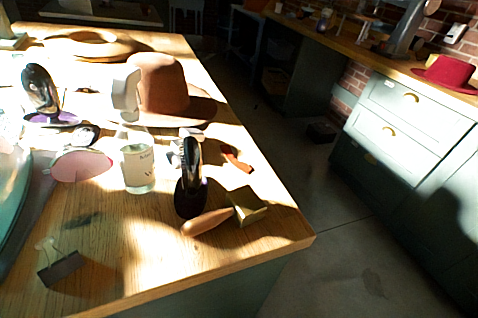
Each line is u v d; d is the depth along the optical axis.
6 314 0.307
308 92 2.441
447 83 1.216
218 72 3.305
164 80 0.682
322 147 2.231
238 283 0.519
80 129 0.607
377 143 1.492
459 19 1.531
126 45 1.076
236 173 0.588
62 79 0.811
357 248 1.417
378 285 1.257
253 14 2.881
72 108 0.688
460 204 1.128
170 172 0.553
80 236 0.401
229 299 0.568
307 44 2.071
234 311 0.657
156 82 0.677
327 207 1.638
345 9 2.319
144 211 0.460
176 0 3.715
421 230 1.309
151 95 0.692
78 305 0.327
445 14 1.594
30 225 0.392
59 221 0.416
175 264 0.391
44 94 0.554
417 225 1.326
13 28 1.112
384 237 1.516
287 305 1.106
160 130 0.676
